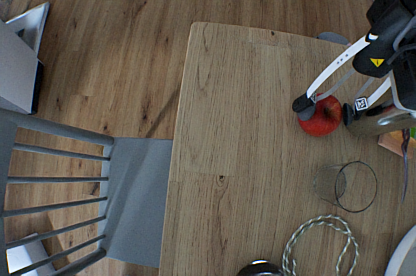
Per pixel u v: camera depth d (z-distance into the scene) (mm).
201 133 404
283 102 411
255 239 376
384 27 176
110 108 1173
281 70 420
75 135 509
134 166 678
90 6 1275
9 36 895
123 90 1187
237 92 414
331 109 346
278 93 413
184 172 394
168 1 1267
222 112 409
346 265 365
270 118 407
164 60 1209
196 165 396
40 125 396
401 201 378
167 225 381
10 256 952
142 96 1181
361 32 1238
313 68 421
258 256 372
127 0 1274
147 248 642
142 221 655
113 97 1182
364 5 1272
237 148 399
